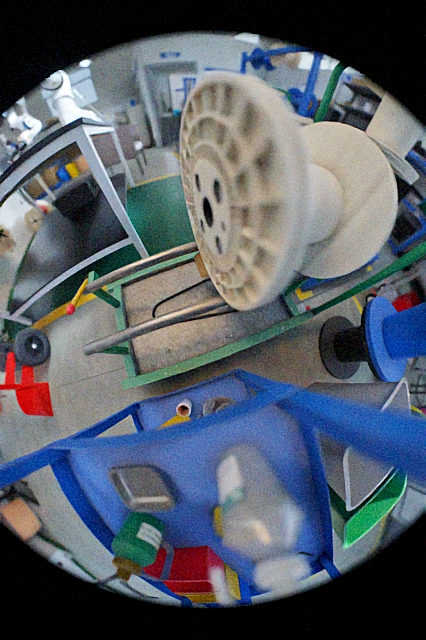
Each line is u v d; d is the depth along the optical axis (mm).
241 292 245
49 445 109
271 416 167
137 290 599
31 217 856
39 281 534
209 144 101
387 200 83
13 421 429
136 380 463
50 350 638
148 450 152
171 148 1913
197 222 311
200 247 396
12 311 481
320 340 637
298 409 113
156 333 541
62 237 642
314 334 664
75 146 457
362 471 159
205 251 347
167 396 471
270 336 508
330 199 151
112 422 287
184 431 139
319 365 614
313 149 134
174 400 467
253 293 201
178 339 534
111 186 339
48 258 588
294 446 149
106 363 627
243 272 203
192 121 101
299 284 448
